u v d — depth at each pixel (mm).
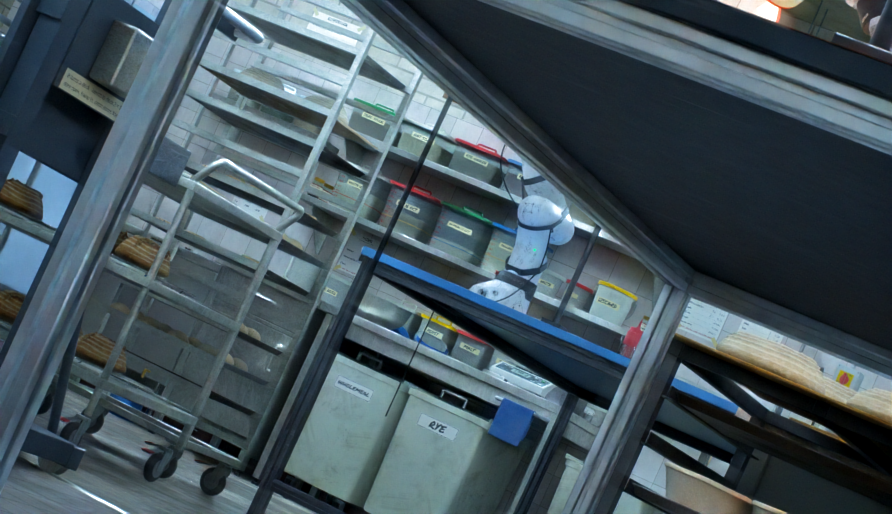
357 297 2784
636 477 10798
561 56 2323
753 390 5057
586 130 2692
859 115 1874
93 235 2086
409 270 6644
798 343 10672
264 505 6669
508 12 2228
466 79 2622
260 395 10820
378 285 11507
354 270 11571
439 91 11641
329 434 10659
